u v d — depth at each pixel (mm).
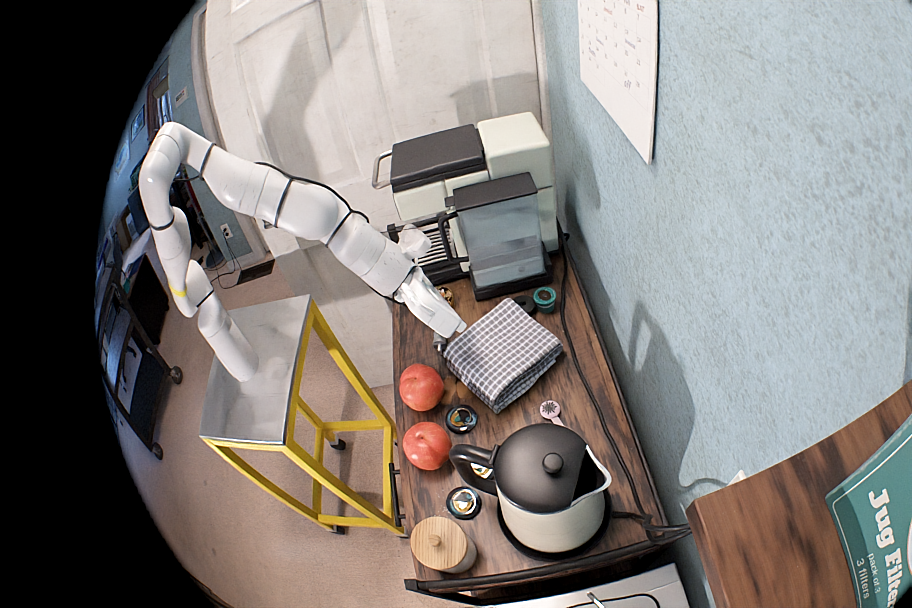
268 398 828
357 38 856
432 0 846
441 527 587
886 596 69
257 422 784
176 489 1325
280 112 921
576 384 832
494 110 1118
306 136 1004
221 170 431
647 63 434
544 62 977
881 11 109
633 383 851
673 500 704
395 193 826
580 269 1161
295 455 800
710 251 427
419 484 710
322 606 1127
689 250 477
